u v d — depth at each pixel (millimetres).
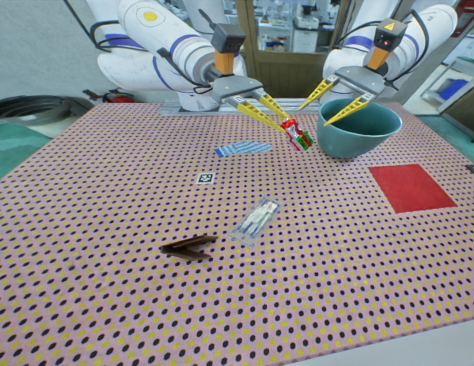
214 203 530
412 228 518
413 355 295
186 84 408
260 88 355
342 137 523
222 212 511
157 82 393
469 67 2240
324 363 303
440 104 2803
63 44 1210
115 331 327
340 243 471
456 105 2284
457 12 1255
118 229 456
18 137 1600
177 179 583
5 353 299
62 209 483
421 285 415
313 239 474
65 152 632
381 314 372
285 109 903
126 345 315
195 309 356
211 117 863
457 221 545
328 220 517
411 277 426
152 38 268
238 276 402
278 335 338
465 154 1902
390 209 559
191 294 373
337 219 521
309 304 375
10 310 336
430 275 432
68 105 1449
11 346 305
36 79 1411
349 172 663
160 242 441
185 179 585
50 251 410
